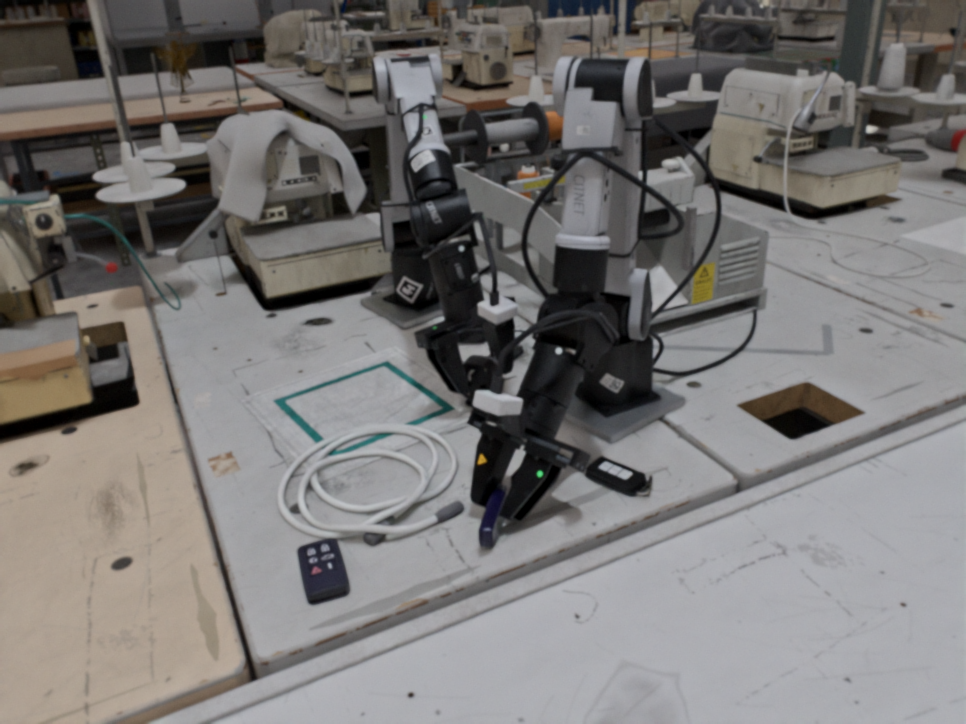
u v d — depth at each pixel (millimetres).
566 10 9585
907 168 2084
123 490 935
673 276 1267
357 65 3818
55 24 7933
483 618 748
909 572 780
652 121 874
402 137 1207
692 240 1198
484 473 858
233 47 8398
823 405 1088
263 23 7224
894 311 1298
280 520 873
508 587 775
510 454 871
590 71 821
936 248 1546
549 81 3898
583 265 836
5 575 811
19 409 1025
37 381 1023
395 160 1228
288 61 4884
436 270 995
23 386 1017
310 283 1395
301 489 905
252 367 1208
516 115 3604
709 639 715
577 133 824
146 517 887
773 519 860
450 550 818
